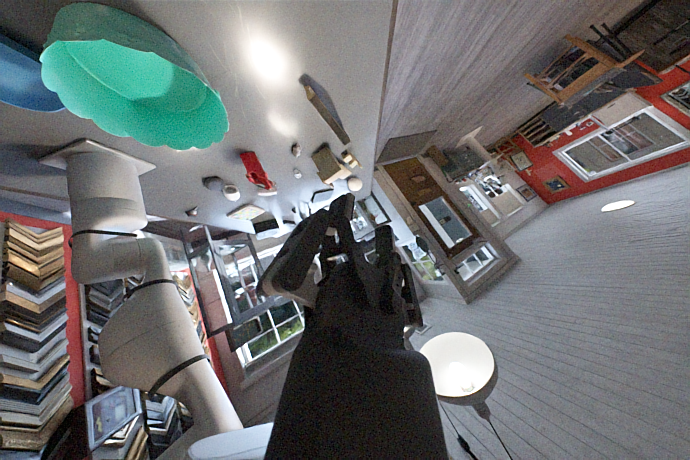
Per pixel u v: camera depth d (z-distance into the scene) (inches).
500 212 170.76
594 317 49.21
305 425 2.09
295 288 2.67
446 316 83.50
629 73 80.53
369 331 3.48
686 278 47.77
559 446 30.21
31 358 32.83
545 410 35.42
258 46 13.05
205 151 18.90
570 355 42.88
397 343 3.91
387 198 102.48
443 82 67.75
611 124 131.08
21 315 33.40
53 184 15.37
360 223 111.93
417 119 83.29
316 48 14.79
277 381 80.19
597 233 92.06
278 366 80.87
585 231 100.38
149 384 8.33
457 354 27.75
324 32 14.04
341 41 15.13
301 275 2.85
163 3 9.69
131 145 15.28
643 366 34.99
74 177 13.08
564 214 145.85
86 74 10.50
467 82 74.37
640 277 54.73
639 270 57.36
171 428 48.13
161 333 9.49
